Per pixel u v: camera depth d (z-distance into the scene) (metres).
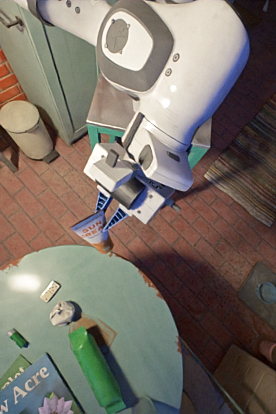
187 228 1.347
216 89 0.214
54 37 0.790
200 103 0.220
